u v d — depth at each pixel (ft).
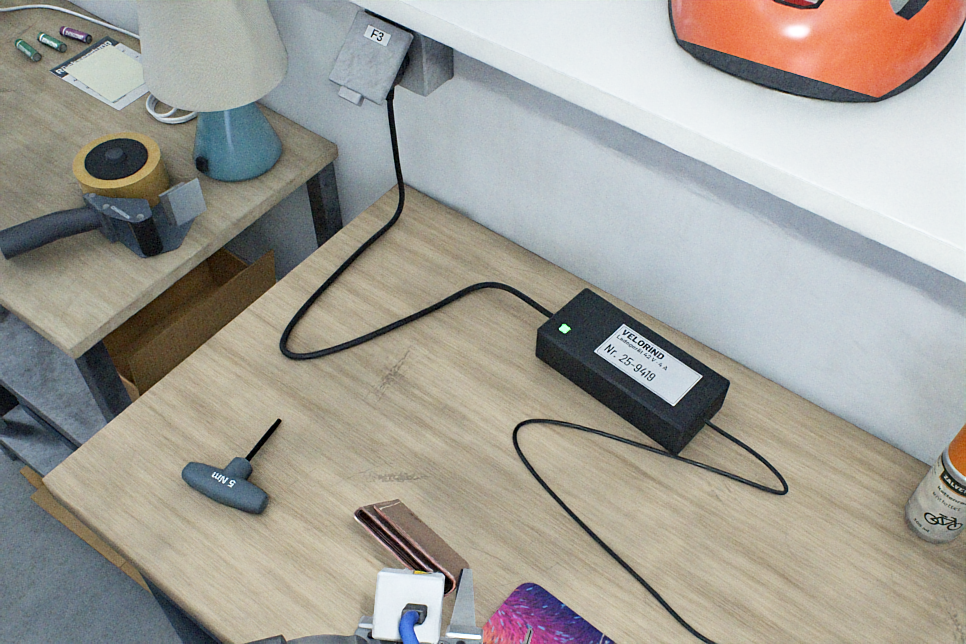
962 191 1.605
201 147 3.972
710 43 1.725
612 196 3.353
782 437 3.236
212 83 3.545
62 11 4.816
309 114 4.212
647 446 3.193
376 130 3.976
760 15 1.641
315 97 4.100
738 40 1.675
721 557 2.956
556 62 1.827
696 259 3.293
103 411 3.890
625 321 3.331
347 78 3.251
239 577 2.905
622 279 3.603
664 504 3.072
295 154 4.137
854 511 3.060
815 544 2.986
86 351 3.534
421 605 1.698
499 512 3.050
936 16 1.673
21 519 6.290
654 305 3.584
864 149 1.672
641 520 3.035
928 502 2.892
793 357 3.302
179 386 3.354
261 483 3.111
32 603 5.926
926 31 1.674
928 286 2.775
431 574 1.742
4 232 3.624
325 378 3.380
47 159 4.106
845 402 3.283
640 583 2.901
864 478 3.137
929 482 2.873
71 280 3.666
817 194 1.625
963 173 1.634
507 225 3.832
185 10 3.361
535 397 3.334
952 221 1.559
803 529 3.019
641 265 3.487
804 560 2.952
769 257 3.082
